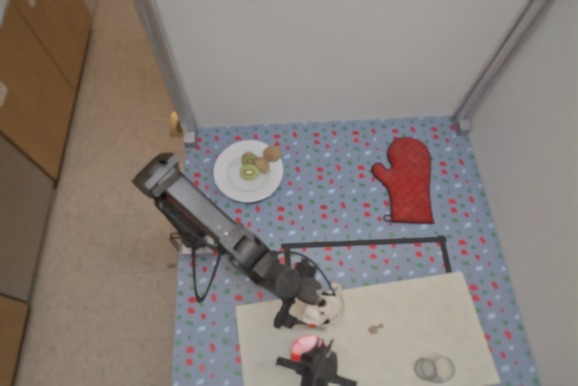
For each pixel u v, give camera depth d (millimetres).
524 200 1054
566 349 925
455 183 1262
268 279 808
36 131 1910
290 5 937
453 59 1122
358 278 1144
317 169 1292
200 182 1280
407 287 1131
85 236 2053
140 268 1979
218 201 1251
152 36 953
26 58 1847
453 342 1069
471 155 1303
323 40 1039
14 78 1757
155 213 2099
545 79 955
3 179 1677
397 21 993
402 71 1157
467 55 1110
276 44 1044
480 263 1156
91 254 2013
